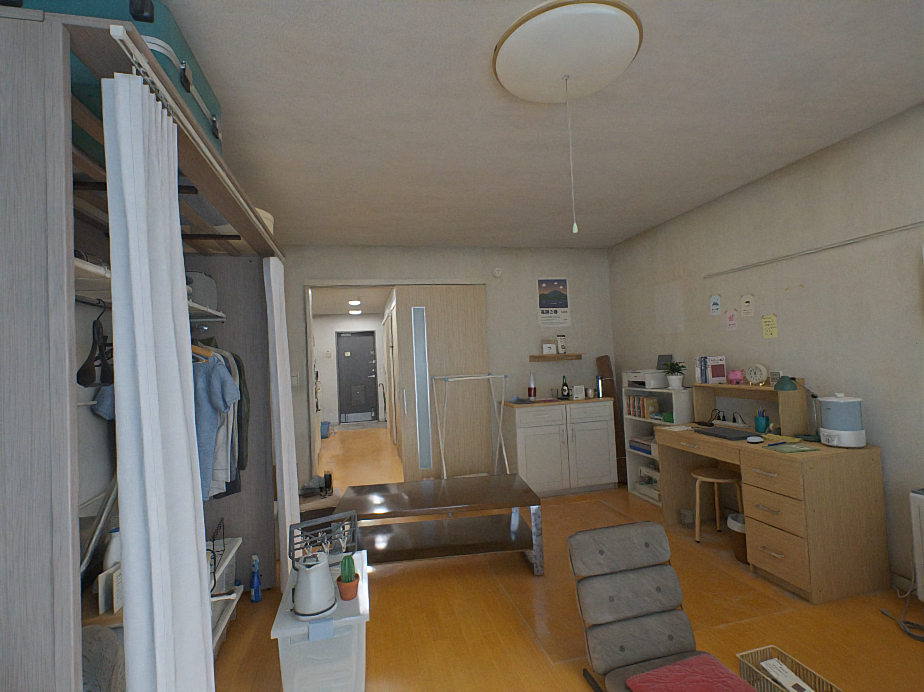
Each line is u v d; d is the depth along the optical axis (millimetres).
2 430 784
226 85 1719
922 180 2109
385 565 2801
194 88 1282
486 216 3473
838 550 2204
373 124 2053
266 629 2177
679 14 1469
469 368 4275
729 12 1471
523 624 2114
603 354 4671
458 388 4241
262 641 2083
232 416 2146
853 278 2418
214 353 2136
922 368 2138
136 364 883
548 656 1882
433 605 2317
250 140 2141
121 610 1275
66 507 797
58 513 794
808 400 2687
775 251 2858
